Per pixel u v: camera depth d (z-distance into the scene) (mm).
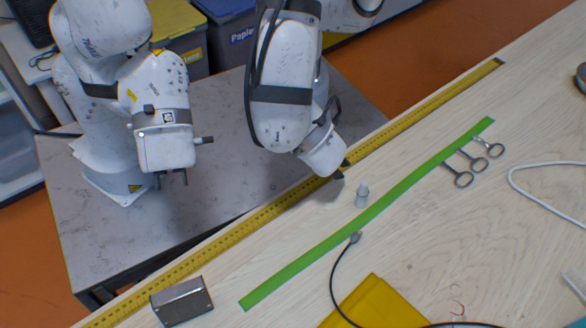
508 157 756
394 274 603
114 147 681
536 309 573
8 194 1645
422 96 2222
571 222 667
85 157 716
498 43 2562
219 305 569
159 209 737
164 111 510
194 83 966
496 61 945
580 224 658
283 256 619
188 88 548
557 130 804
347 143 849
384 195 695
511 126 809
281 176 790
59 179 776
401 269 609
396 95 2224
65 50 488
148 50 519
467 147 770
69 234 701
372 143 771
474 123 813
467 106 845
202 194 760
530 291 590
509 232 653
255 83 477
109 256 676
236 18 1852
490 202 690
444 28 2662
